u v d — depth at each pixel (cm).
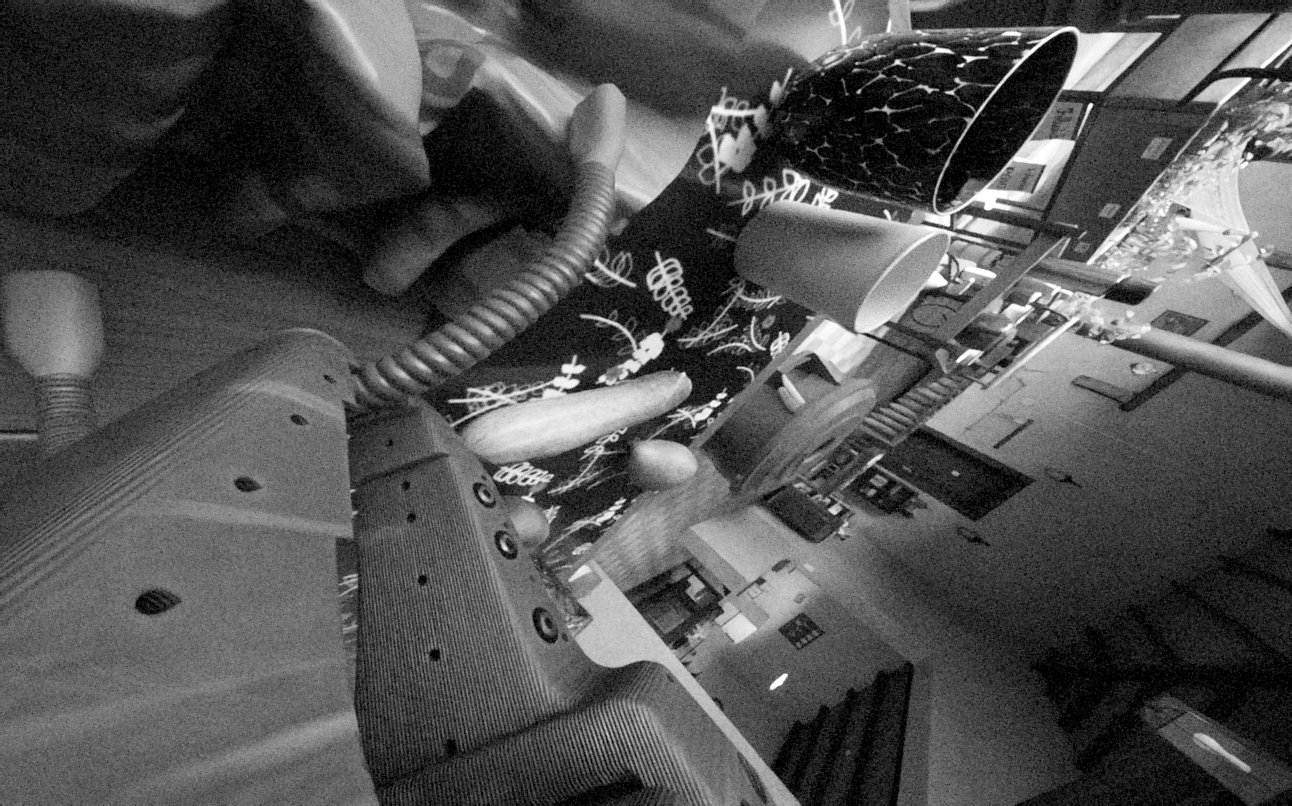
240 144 9.5
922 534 642.1
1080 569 540.3
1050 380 579.8
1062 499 558.1
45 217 9.9
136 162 7.6
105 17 5.1
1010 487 589.6
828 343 265.1
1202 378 502.1
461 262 14.4
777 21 16.8
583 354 25.0
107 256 11.0
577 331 23.2
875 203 32.1
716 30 11.0
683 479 37.6
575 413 23.8
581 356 25.0
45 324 9.5
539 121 9.2
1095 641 478.0
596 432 25.0
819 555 523.2
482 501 5.6
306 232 13.0
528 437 21.5
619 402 26.2
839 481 353.2
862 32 19.6
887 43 15.4
